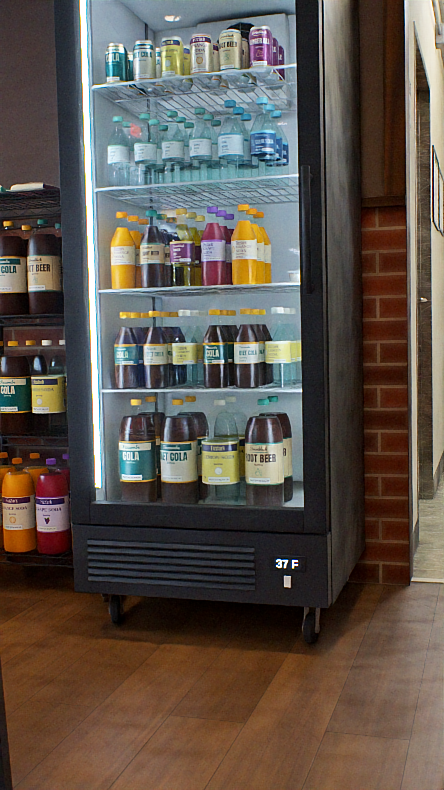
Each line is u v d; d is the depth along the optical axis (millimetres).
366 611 2795
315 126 2307
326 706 2097
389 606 2840
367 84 2996
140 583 2534
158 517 2504
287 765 1817
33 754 1890
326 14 2377
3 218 3357
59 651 2502
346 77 2705
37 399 2998
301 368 2362
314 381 2354
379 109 2991
